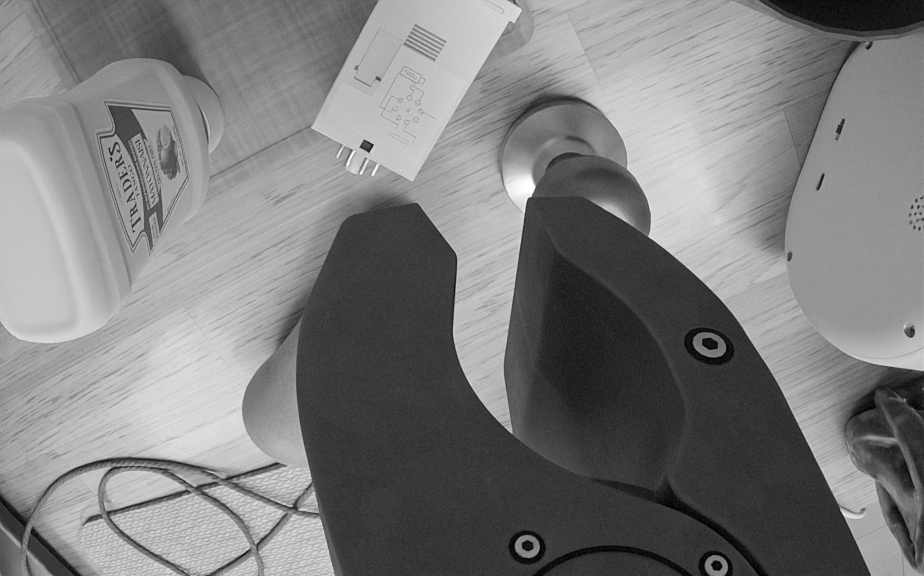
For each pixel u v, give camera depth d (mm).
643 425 116
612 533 83
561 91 309
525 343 162
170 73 254
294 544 421
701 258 346
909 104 244
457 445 92
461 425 94
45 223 173
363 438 92
